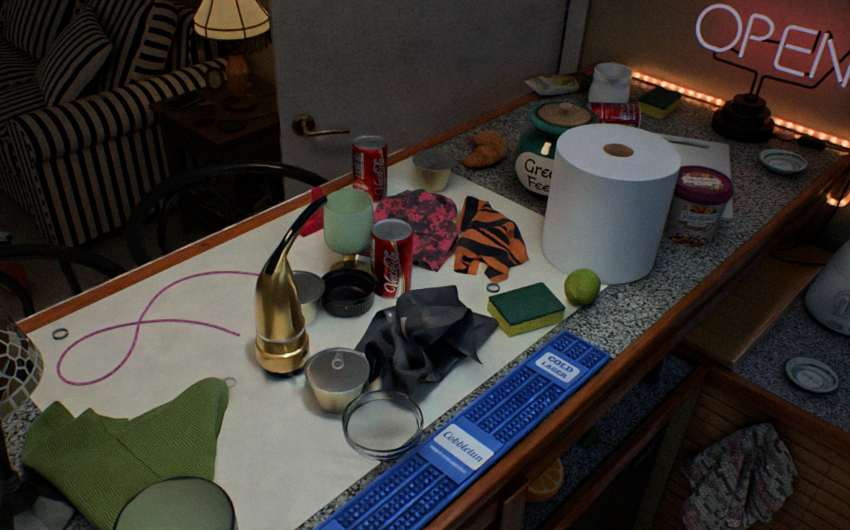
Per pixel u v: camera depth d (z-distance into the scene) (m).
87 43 2.983
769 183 1.582
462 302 1.206
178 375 1.081
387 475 0.941
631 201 1.181
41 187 2.809
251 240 1.358
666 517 1.814
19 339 0.745
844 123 1.717
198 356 1.113
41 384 1.059
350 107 2.063
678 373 1.528
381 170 1.434
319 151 2.112
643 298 1.256
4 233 2.727
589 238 1.235
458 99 2.152
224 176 2.762
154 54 3.106
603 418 1.424
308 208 1.029
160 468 0.923
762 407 1.481
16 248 1.424
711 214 1.339
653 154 1.231
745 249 1.375
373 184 1.443
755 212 1.487
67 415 0.996
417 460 0.963
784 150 1.655
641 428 1.391
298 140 2.072
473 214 1.435
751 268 1.457
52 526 0.863
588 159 1.211
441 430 1.000
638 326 1.198
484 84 2.150
